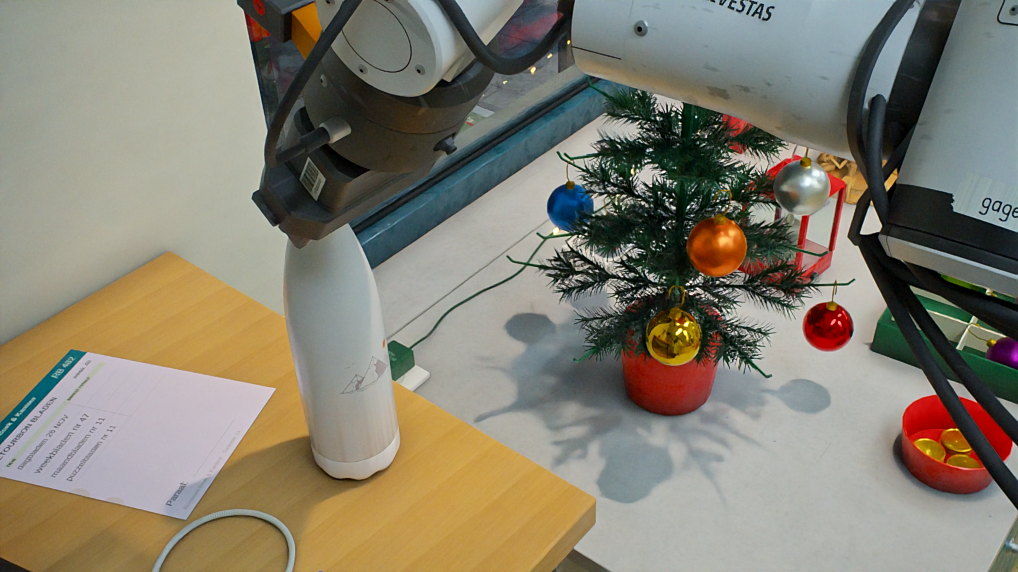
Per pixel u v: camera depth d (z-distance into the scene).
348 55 0.449
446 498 0.781
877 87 0.357
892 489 1.172
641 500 1.172
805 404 1.287
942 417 1.233
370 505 0.778
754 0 0.377
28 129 0.899
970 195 0.314
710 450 1.230
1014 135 0.308
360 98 0.497
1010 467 1.192
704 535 1.129
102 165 0.970
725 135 1.074
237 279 1.159
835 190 1.416
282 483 0.799
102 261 1.008
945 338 0.336
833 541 1.116
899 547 1.107
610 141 1.094
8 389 0.898
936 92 0.338
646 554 1.111
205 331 0.953
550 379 1.340
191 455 0.825
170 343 0.940
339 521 0.767
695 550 1.113
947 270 0.320
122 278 1.025
